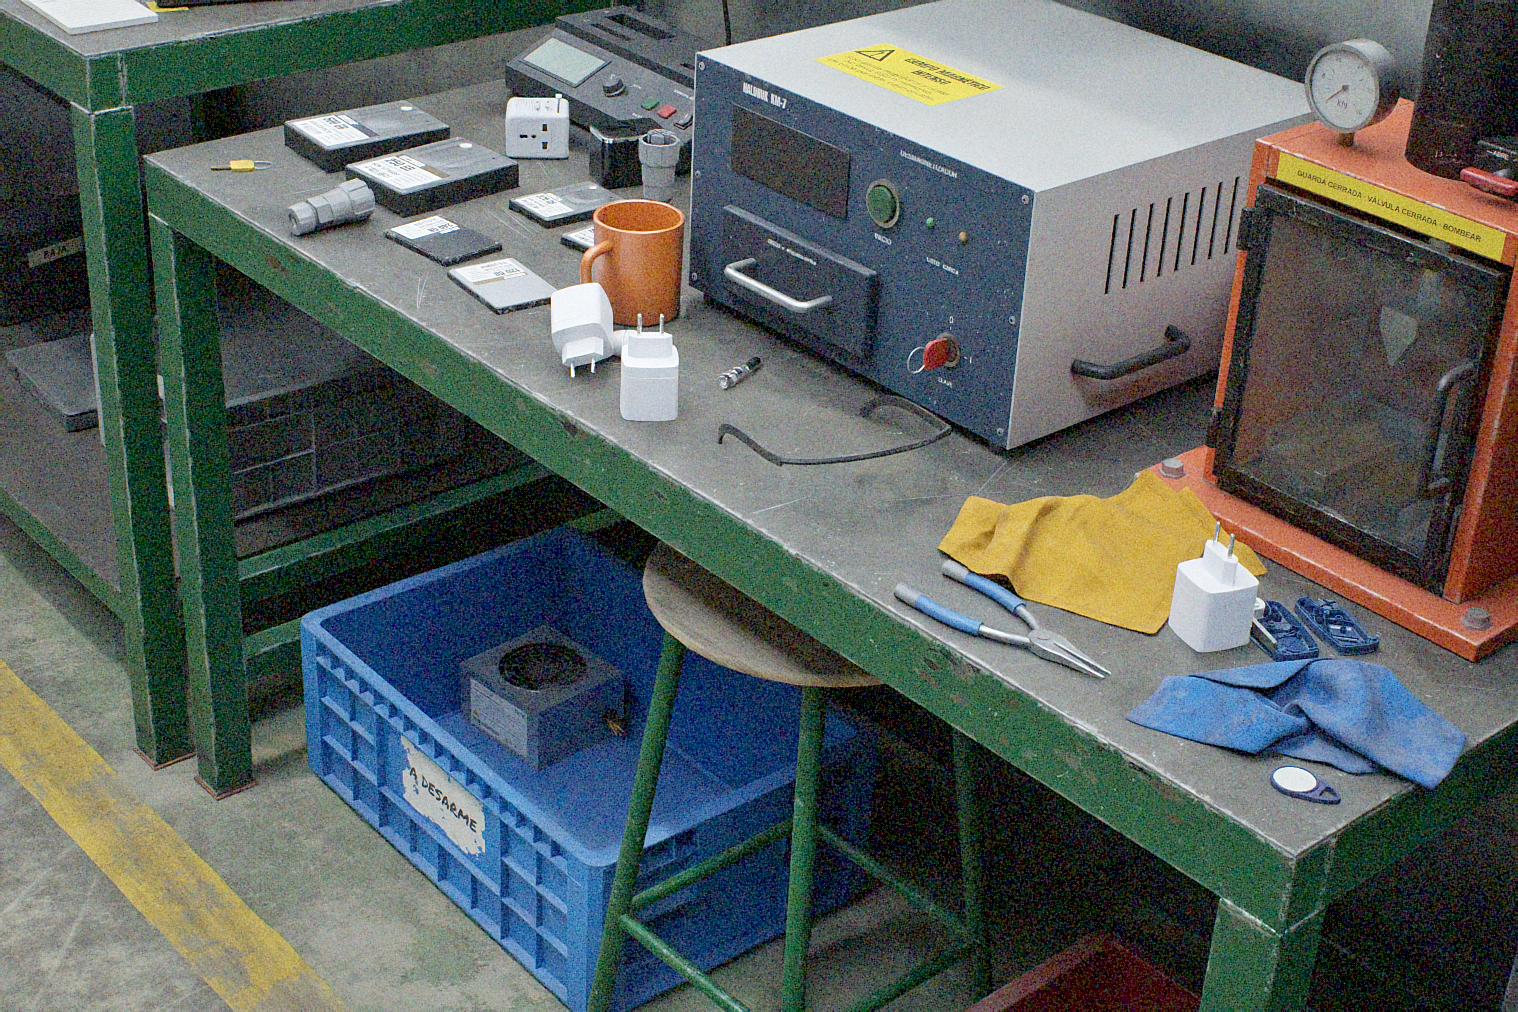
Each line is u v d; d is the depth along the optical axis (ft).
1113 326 6.115
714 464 5.970
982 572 5.443
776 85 6.319
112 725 9.351
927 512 5.792
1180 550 5.556
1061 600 5.425
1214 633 5.236
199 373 8.100
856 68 6.484
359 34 8.370
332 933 8.263
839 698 9.538
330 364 10.457
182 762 9.147
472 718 9.347
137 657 8.903
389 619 9.014
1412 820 4.904
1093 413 6.213
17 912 8.282
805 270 6.376
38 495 9.529
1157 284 6.173
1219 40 7.047
